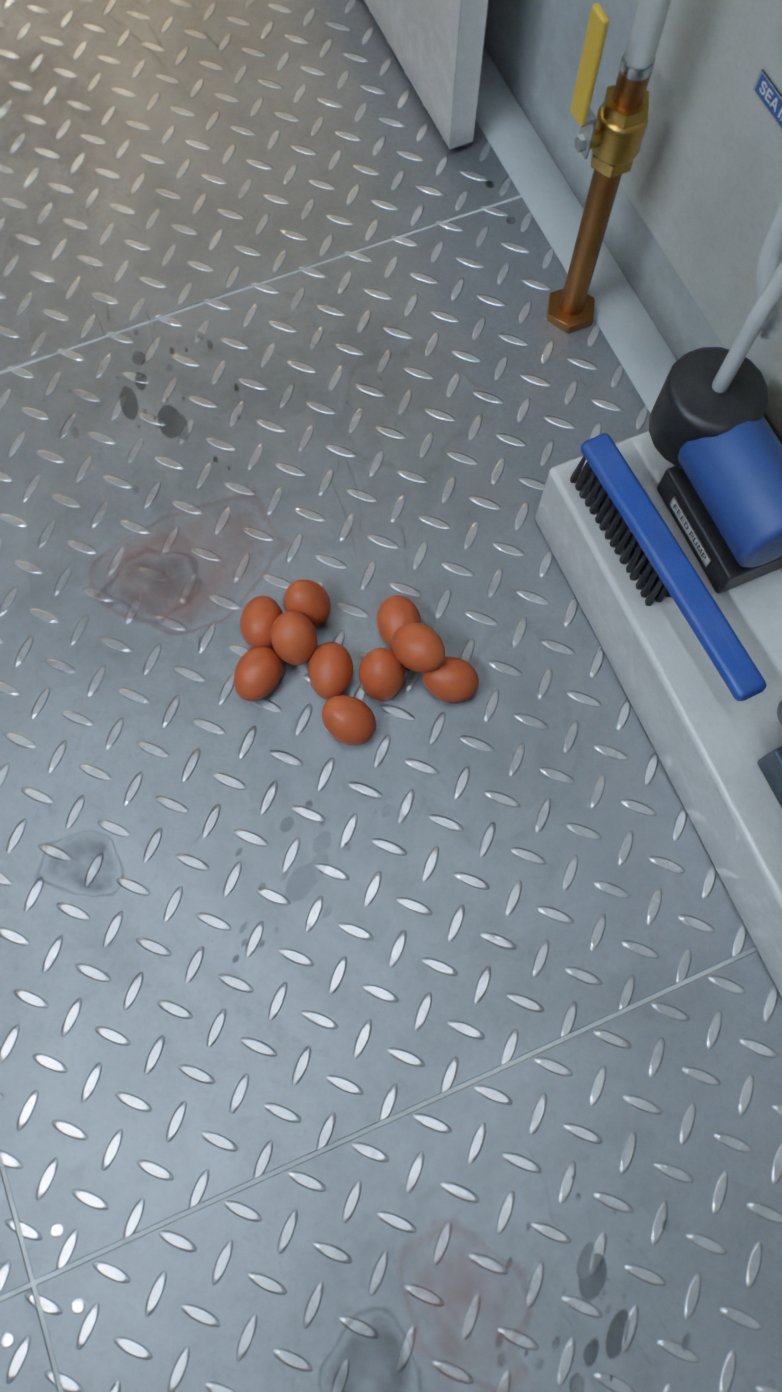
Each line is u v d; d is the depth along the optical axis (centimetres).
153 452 102.6
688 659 84.8
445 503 100.8
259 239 111.5
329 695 91.5
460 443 103.0
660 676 84.5
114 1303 77.9
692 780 86.1
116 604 97.1
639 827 90.2
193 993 85.5
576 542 91.2
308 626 90.4
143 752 92.4
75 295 109.0
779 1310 77.9
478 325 107.8
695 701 83.6
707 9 79.4
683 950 86.7
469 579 98.1
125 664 95.1
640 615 86.1
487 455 102.6
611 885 88.5
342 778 91.6
